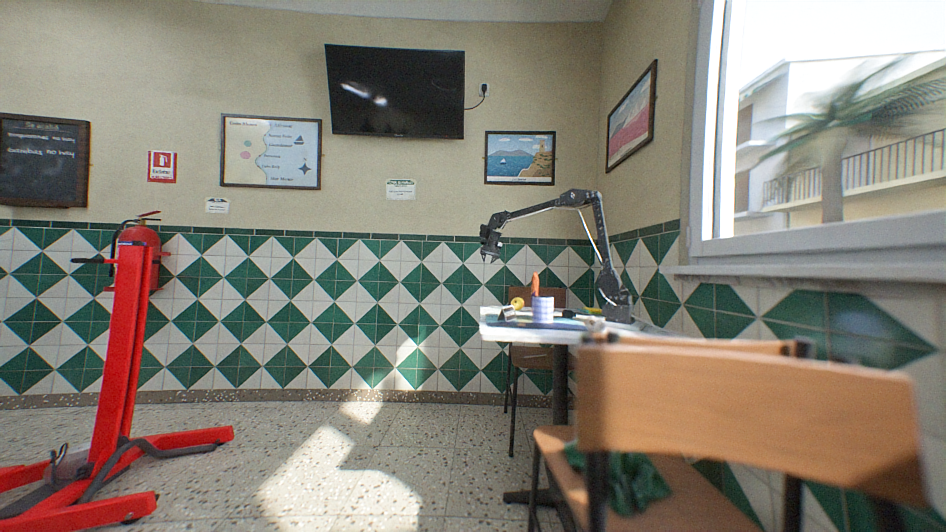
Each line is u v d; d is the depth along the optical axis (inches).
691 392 17.73
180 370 81.28
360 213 82.33
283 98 83.80
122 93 84.26
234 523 44.84
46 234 83.03
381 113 78.18
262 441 63.27
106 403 51.84
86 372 81.57
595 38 83.32
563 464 30.11
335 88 77.42
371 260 81.78
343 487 50.59
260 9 84.75
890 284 24.38
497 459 58.07
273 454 59.11
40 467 54.69
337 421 70.48
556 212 81.63
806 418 16.87
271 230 82.43
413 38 84.00
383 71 76.48
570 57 83.22
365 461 56.77
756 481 35.37
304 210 82.55
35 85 84.51
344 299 81.44
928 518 23.88
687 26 49.15
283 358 81.04
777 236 33.40
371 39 84.13
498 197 82.00
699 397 17.70
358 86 77.21
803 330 30.41
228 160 82.92
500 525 44.16
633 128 62.55
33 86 84.50
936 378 23.08
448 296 81.09
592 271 80.85
